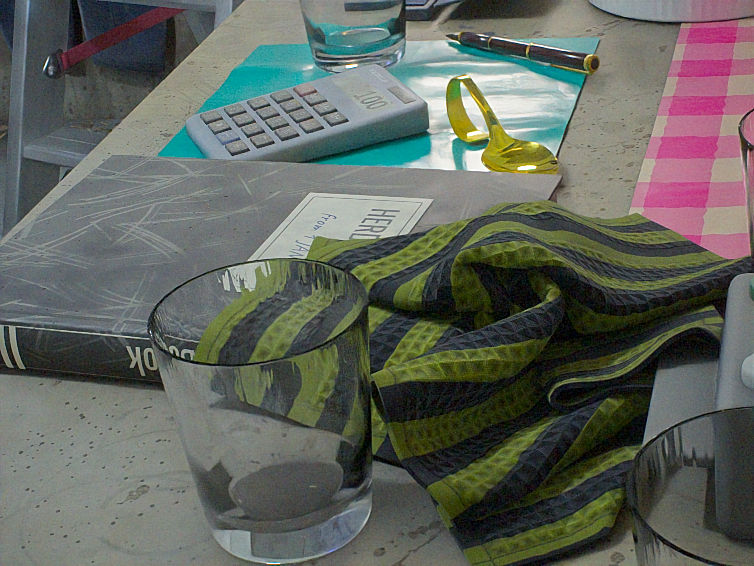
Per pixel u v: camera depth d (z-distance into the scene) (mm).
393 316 737
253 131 1015
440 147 1001
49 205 990
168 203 896
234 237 845
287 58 1189
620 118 1014
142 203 901
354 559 630
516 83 1088
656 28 1163
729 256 822
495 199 852
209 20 2694
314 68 1162
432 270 722
